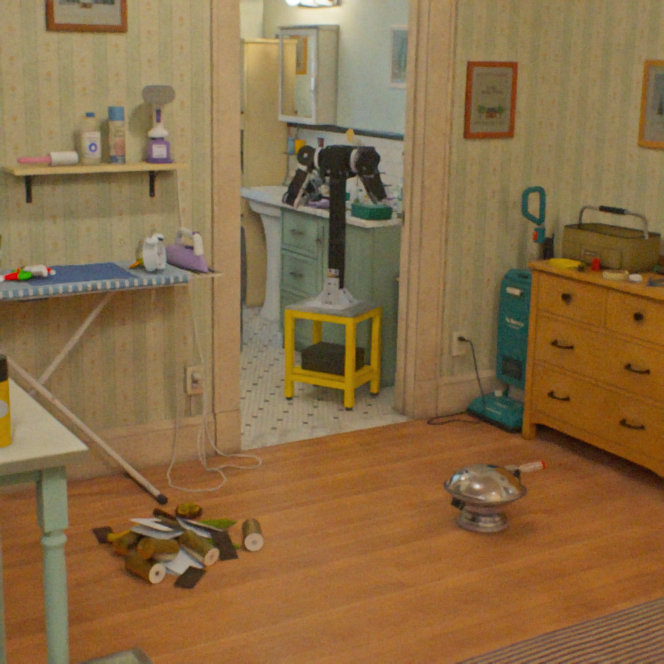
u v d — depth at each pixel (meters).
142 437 4.543
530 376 4.945
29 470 2.187
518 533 4.028
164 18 4.241
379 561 3.782
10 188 4.079
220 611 3.422
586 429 4.679
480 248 5.261
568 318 4.703
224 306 4.611
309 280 6.106
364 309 5.381
